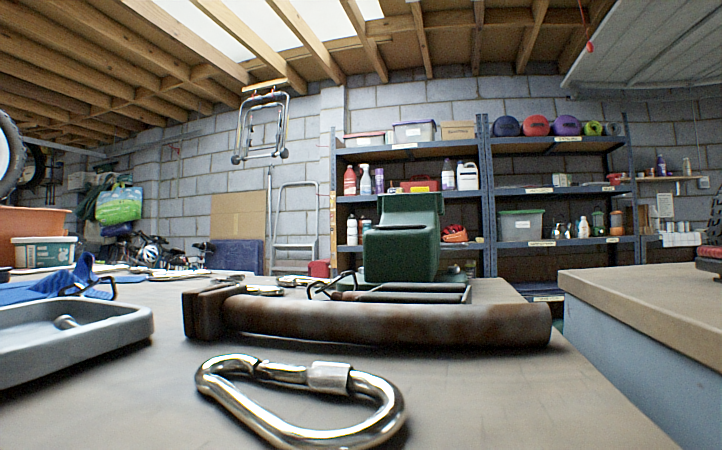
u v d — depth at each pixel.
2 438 0.089
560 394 0.114
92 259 0.398
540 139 2.046
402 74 2.790
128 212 3.033
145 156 3.328
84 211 3.126
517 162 2.502
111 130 3.340
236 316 0.202
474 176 2.241
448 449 0.088
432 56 2.562
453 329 0.175
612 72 1.920
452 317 0.178
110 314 0.190
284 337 0.203
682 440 0.114
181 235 3.235
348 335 0.187
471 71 2.650
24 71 2.036
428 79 2.703
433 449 0.089
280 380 0.134
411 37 2.274
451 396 0.126
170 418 0.099
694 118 2.140
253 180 3.041
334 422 0.108
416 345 0.183
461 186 2.254
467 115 2.613
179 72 2.277
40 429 0.091
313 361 0.171
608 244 2.284
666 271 0.220
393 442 0.094
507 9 1.826
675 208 2.156
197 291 0.202
